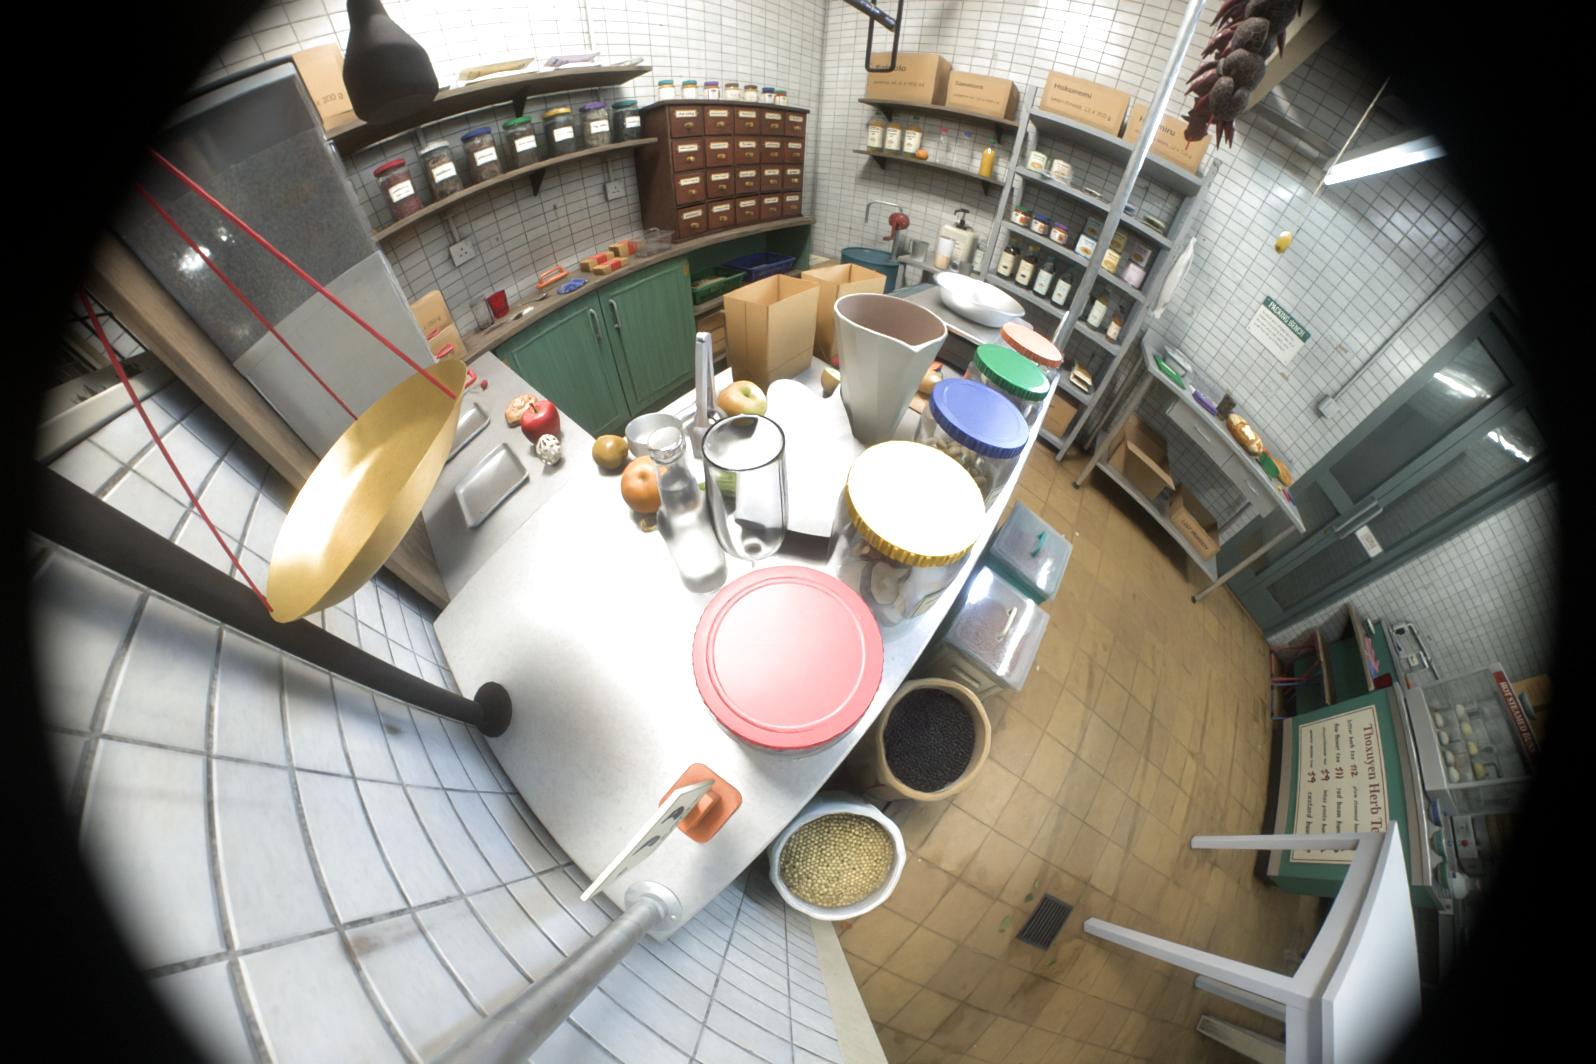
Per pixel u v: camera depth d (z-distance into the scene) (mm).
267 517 110
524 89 324
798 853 575
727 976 246
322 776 81
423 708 228
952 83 643
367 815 97
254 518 93
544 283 993
